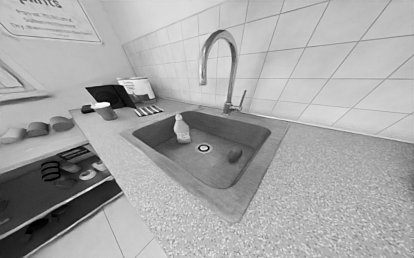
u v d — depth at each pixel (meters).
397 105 0.283
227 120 0.530
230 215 0.181
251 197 0.204
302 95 0.384
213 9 0.381
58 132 0.625
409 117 0.284
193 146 0.577
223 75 0.507
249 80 0.455
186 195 0.217
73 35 0.670
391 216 0.171
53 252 0.677
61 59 0.681
